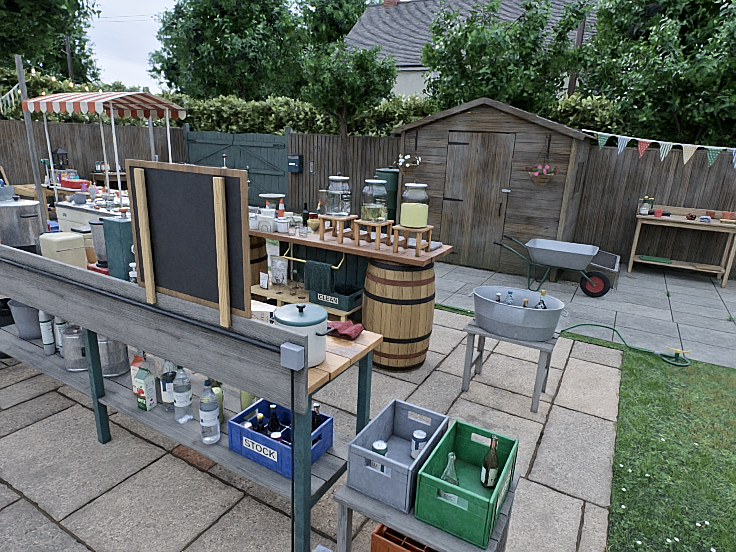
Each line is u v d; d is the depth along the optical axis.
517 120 5.979
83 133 10.035
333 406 3.141
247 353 1.787
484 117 6.176
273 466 2.068
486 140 6.228
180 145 11.899
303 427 1.791
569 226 6.728
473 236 6.623
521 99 11.340
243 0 21.005
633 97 8.720
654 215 6.566
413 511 1.732
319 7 27.025
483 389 3.439
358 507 1.740
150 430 2.799
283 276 4.290
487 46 9.823
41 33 11.579
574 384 3.572
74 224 5.164
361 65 7.900
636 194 7.128
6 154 8.886
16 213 2.845
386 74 7.823
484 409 3.179
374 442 1.860
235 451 2.182
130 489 2.336
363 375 2.209
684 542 2.165
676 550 2.120
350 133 16.270
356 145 9.354
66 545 2.008
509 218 6.315
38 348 3.114
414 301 3.424
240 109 18.317
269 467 2.084
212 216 1.723
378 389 3.374
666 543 2.155
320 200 6.999
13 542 2.011
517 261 6.395
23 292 2.615
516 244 6.349
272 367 1.735
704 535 2.210
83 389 2.654
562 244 5.969
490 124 6.160
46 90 14.909
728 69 7.849
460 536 1.617
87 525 2.114
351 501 1.766
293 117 17.108
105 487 2.342
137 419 2.410
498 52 10.172
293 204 10.508
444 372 3.673
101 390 2.582
